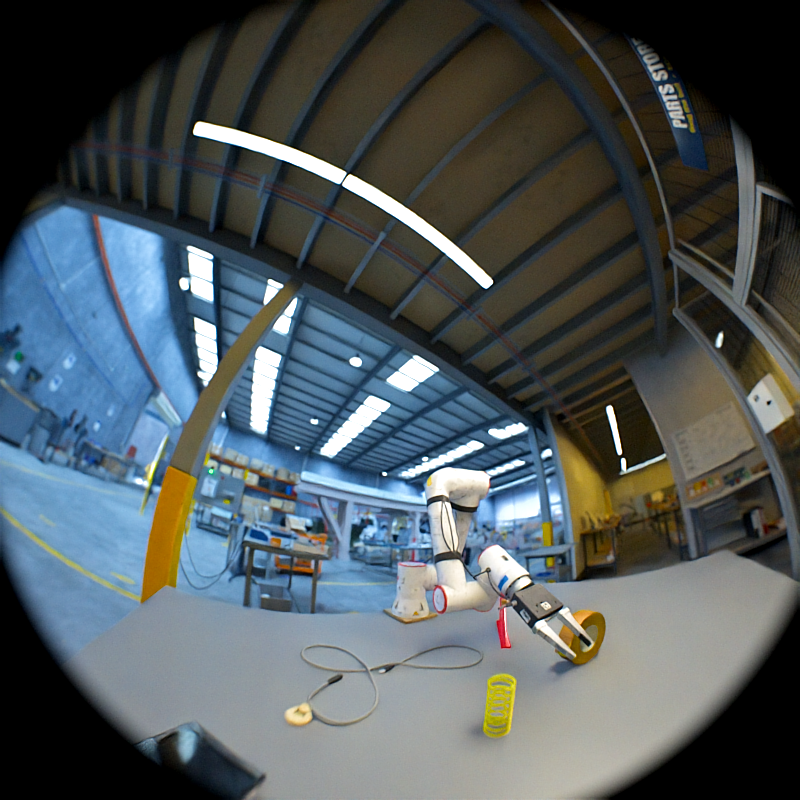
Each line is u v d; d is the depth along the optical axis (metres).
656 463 6.921
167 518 0.540
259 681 0.128
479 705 0.136
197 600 0.278
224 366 1.027
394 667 0.269
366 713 0.120
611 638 0.193
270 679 0.144
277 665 0.190
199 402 0.861
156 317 5.051
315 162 0.777
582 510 3.333
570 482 3.253
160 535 0.479
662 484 6.245
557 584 0.751
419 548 3.810
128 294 2.897
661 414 1.833
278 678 0.155
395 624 0.514
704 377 1.255
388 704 0.149
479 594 0.406
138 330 4.182
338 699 0.145
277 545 1.283
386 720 0.111
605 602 0.379
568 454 3.834
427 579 0.663
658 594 0.245
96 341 2.134
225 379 1.010
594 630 0.208
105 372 2.912
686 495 1.208
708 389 1.187
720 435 0.943
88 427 2.321
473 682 0.203
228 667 0.125
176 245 4.058
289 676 0.171
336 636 0.380
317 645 0.307
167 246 3.616
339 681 0.195
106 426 3.341
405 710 0.136
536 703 0.107
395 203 1.105
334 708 0.122
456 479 0.704
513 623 0.454
